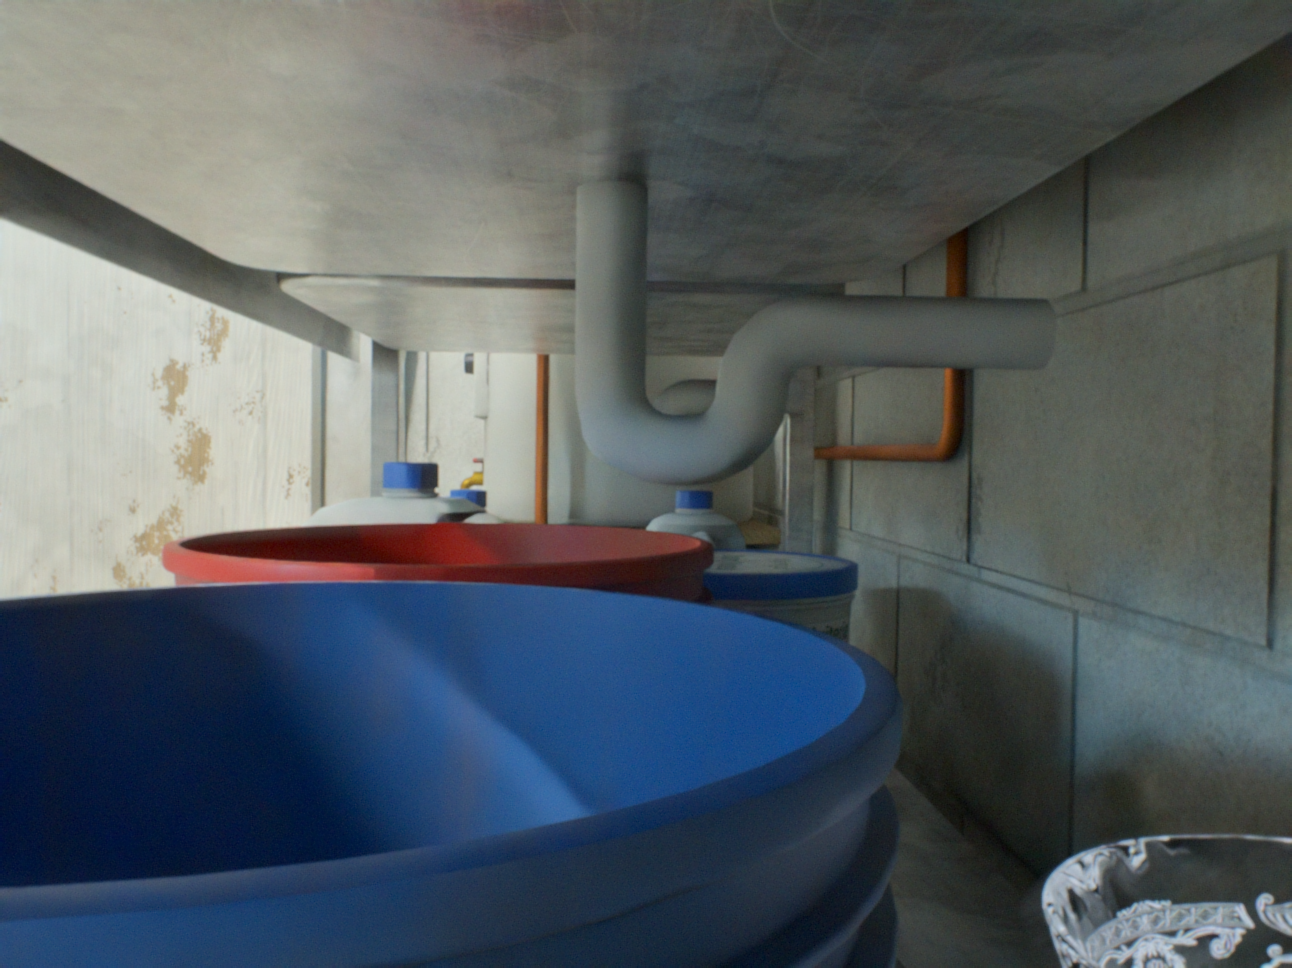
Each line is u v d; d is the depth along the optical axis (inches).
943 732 37.75
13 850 13.59
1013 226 32.06
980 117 15.80
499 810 15.57
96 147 17.98
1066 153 17.60
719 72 14.09
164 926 4.53
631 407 19.94
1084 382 27.37
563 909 5.28
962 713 35.88
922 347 20.24
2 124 16.77
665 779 14.17
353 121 16.38
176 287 29.59
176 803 14.95
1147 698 24.11
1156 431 23.88
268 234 25.03
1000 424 32.88
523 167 18.88
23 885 13.68
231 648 15.32
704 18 12.36
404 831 15.78
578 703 15.12
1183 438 22.80
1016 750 31.38
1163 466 23.58
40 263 74.55
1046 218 29.76
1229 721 21.04
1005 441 32.48
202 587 15.16
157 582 73.78
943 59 13.53
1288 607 19.30
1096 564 26.61
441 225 23.79
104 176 19.89
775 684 12.43
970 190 20.09
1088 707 26.92
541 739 15.37
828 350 20.20
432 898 4.94
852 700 10.13
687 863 5.75
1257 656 20.42
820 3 11.91
